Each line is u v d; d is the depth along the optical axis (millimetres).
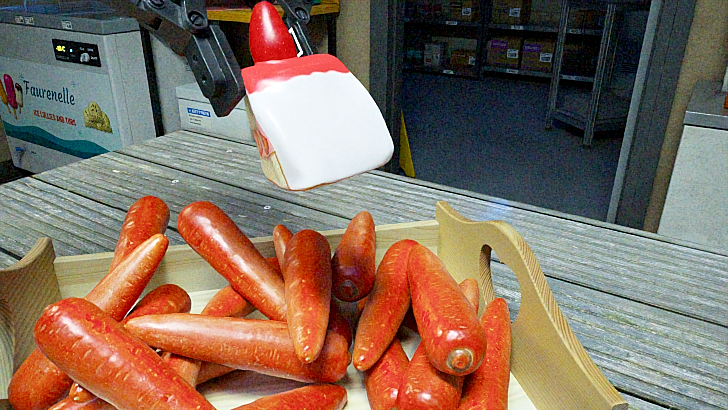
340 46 2285
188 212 448
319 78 300
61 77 2332
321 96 295
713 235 1386
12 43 2446
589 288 587
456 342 332
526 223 728
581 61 4843
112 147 2309
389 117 2303
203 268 549
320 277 408
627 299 568
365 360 388
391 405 378
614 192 2027
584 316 541
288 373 390
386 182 857
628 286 591
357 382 441
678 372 469
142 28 2138
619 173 1994
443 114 4102
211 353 377
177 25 292
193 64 303
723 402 438
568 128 3784
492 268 623
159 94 2358
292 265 426
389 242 586
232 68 293
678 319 538
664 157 1777
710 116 1301
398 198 801
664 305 559
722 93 1496
